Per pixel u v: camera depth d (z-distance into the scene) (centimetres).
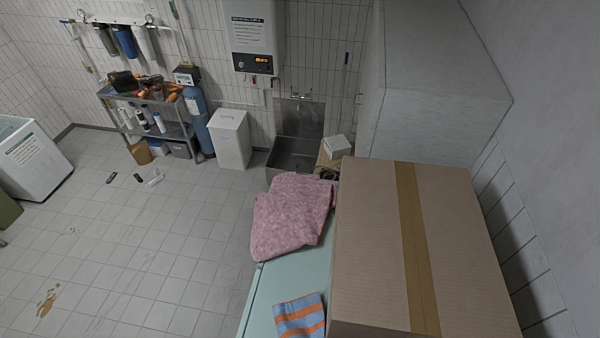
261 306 60.3
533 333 53.2
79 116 370.0
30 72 323.3
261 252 65.9
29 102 326.5
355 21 226.7
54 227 281.8
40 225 283.4
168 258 260.0
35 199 293.3
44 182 296.9
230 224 283.9
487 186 76.2
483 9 93.5
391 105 76.1
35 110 334.0
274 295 61.8
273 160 330.0
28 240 272.4
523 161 62.8
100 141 366.7
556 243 50.7
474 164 85.1
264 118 315.1
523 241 59.3
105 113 356.8
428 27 98.5
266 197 76.4
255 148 351.2
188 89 281.4
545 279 52.1
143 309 230.8
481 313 44.4
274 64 227.0
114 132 378.6
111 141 366.7
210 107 318.2
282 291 62.3
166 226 282.4
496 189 71.8
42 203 301.4
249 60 227.8
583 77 49.8
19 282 245.5
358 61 249.5
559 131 53.6
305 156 341.0
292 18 233.9
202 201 303.0
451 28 97.9
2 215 274.6
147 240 272.2
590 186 45.5
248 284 244.1
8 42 298.9
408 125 79.6
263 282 63.6
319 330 55.2
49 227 281.8
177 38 265.7
